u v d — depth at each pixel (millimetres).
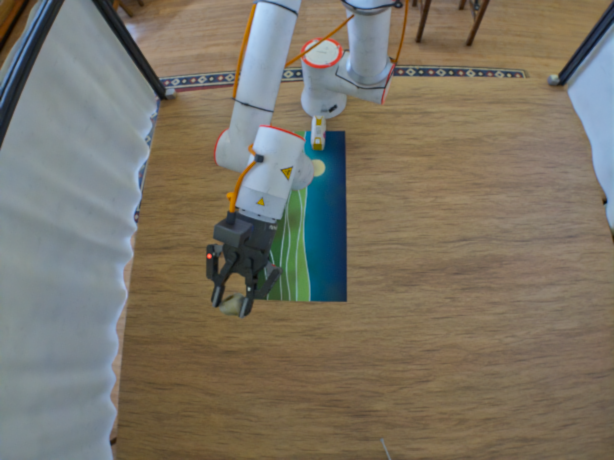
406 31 2170
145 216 1033
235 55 2232
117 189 940
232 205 467
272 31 568
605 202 1170
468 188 963
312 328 881
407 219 951
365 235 948
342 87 927
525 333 819
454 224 933
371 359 841
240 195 542
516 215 923
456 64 2045
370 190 990
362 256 930
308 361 855
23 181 610
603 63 853
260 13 565
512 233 908
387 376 824
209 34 2331
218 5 2434
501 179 962
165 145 1112
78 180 786
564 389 760
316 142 1008
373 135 1048
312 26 2257
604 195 1677
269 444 796
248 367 863
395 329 860
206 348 888
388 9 587
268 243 551
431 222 942
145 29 2437
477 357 815
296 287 918
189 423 827
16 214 586
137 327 922
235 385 850
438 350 831
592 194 918
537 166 964
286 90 1136
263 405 828
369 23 631
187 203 1033
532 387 773
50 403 639
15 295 574
